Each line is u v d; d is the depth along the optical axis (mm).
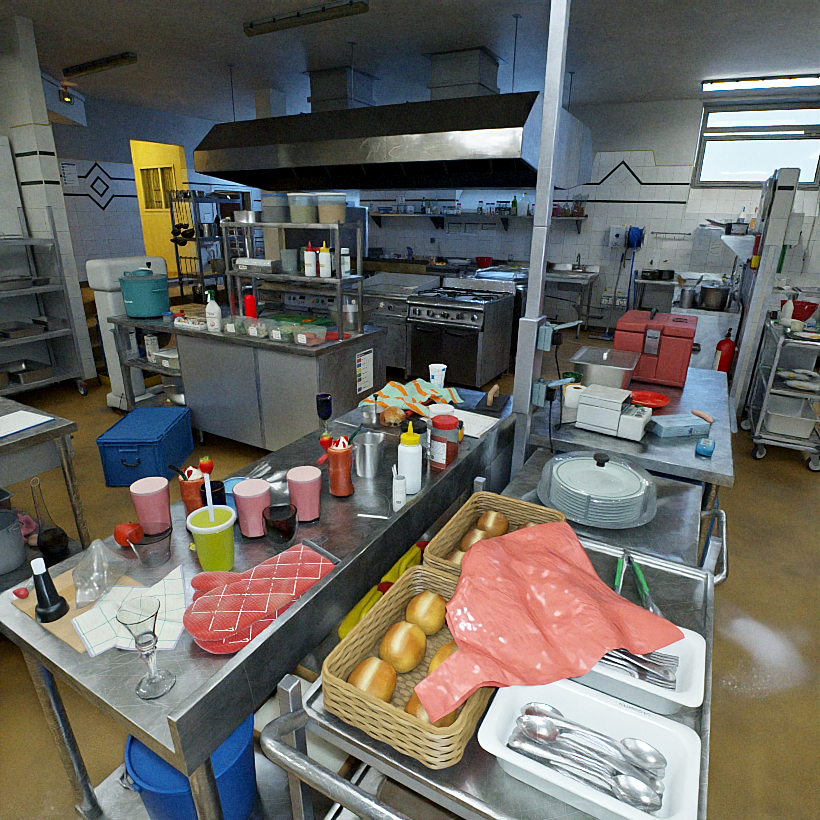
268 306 5997
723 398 2262
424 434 1586
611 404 1805
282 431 3319
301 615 933
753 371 4309
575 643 808
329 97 5764
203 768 820
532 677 748
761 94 6156
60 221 4591
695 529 1323
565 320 8246
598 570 1101
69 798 1484
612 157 7225
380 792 856
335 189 6155
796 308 4201
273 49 4972
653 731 692
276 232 7131
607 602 900
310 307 5687
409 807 849
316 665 1715
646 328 2398
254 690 852
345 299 5480
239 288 3802
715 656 2039
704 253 7036
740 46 4523
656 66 5250
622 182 7261
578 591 895
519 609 848
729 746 1675
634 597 1021
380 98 7051
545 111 1466
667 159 6916
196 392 3630
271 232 7174
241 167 5332
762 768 1601
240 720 833
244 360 3293
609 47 4727
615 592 981
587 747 678
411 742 695
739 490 3334
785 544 2767
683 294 4767
